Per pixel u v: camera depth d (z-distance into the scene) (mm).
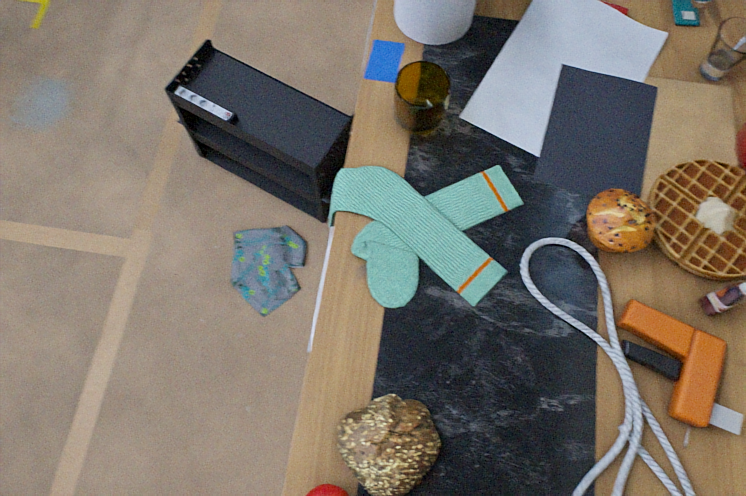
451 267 779
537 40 919
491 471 693
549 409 719
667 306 768
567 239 800
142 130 1892
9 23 2040
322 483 687
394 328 753
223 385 1607
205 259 1737
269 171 1668
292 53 2007
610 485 690
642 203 757
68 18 2050
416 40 915
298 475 690
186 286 1707
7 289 1698
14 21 2043
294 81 1966
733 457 702
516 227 805
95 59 1989
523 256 784
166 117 1911
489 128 861
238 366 1626
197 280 1713
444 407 719
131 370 1619
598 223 749
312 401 720
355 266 783
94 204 1797
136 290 1701
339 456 698
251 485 1517
